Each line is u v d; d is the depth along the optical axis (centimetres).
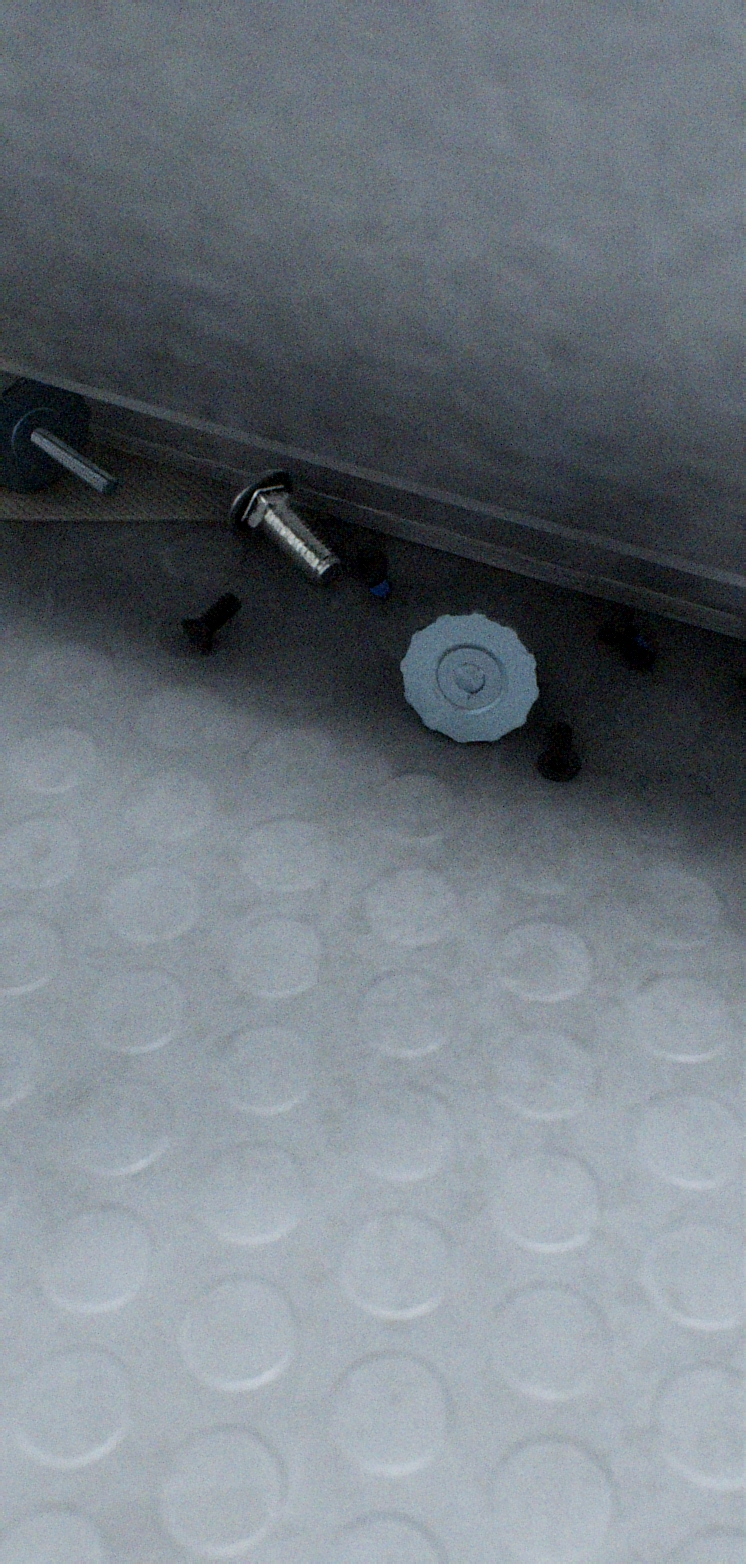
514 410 43.6
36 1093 44.5
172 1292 41.1
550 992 45.6
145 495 57.9
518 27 32.0
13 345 52.1
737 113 31.7
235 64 36.2
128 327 48.1
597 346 39.7
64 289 47.7
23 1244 42.0
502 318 40.2
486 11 32.0
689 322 37.6
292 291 42.9
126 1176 42.9
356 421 47.4
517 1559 37.2
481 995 45.6
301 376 46.5
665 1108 43.4
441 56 33.5
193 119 38.5
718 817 48.9
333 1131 43.4
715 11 29.9
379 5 33.0
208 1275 41.3
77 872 48.7
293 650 53.5
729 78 31.0
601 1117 43.3
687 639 53.1
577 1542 37.4
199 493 57.8
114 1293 41.1
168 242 43.3
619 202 35.1
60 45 38.2
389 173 37.2
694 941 46.4
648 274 36.7
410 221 38.4
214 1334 40.4
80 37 37.6
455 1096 43.9
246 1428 39.1
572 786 49.8
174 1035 45.3
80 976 46.6
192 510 57.3
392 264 40.2
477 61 33.2
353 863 48.5
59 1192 42.8
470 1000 45.6
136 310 47.1
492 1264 41.1
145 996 46.1
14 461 56.8
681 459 42.5
